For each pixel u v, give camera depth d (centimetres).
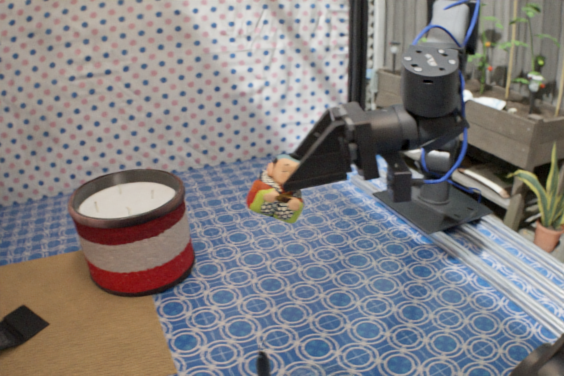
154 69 94.2
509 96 258.7
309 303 63.2
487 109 215.3
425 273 68.9
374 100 310.4
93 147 96.4
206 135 107.4
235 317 60.4
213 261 73.3
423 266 70.7
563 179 228.5
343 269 70.9
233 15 95.4
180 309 61.8
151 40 90.6
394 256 73.8
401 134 46.0
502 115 206.6
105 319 58.4
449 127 45.6
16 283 64.6
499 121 209.6
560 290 58.7
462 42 53.9
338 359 52.6
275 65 106.0
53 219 86.4
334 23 106.6
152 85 95.8
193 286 67.0
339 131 45.8
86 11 80.8
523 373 21.3
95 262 61.6
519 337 53.0
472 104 224.7
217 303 63.3
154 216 59.0
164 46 92.5
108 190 70.7
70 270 69.2
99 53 86.8
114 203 66.3
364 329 57.6
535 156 200.7
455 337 54.7
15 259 71.7
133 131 99.0
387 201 87.3
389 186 51.3
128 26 86.7
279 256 74.7
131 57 90.5
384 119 46.2
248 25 98.1
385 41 375.1
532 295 61.2
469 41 65.7
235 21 96.4
